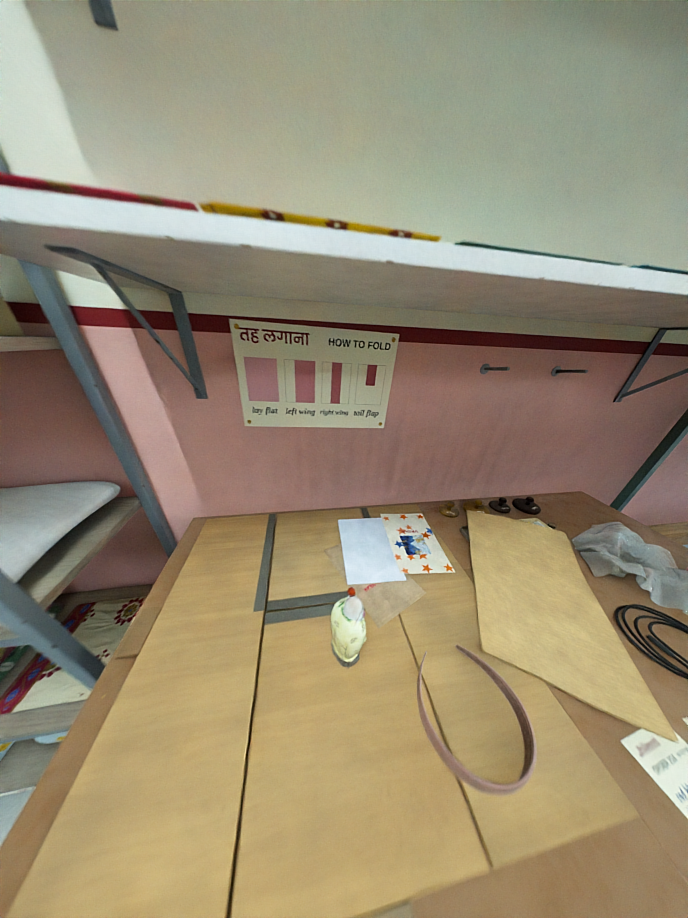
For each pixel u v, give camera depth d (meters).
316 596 0.465
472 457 0.729
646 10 0.348
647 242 0.504
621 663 0.397
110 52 0.297
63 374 0.457
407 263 0.220
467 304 0.410
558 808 0.262
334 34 0.316
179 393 0.507
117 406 0.500
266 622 0.419
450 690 0.347
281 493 0.682
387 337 0.515
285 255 0.213
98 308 0.417
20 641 0.340
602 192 0.448
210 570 0.507
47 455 0.528
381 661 0.375
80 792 0.257
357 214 0.409
